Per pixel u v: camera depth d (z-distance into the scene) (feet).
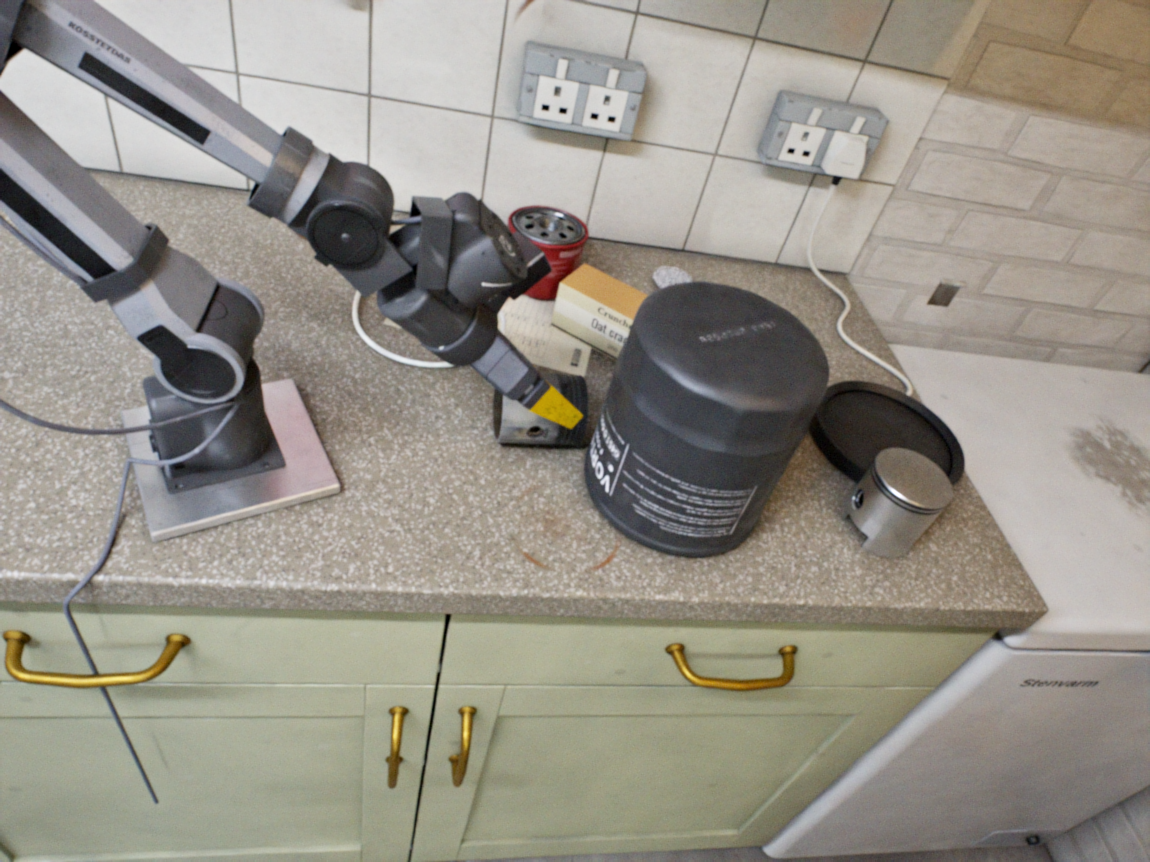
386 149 3.203
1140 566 3.055
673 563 2.301
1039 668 2.983
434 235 1.693
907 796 3.930
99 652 2.223
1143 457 3.630
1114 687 3.197
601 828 3.858
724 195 3.517
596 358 2.951
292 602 2.026
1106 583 2.939
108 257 1.662
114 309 1.735
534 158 3.298
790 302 3.583
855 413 2.966
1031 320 4.284
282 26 2.834
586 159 3.325
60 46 1.374
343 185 1.658
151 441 2.038
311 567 2.026
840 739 3.278
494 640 2.402
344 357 2.647
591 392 2.797
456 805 3.362
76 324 2.485
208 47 2.857
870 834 4.344
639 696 2.787
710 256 3.769
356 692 2.550
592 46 2.997
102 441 2.174
